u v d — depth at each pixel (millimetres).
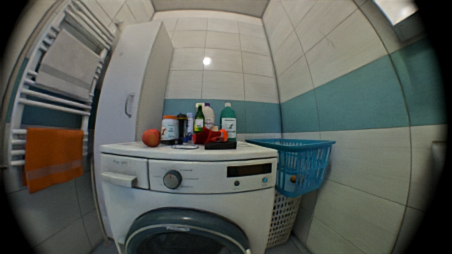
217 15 1001
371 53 192
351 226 213
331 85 409
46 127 194
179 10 959
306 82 587
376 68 188
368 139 238
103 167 213
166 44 705
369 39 182
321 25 378
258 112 882
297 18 535
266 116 886
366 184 216
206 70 878
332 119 417
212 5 938
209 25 954
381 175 170
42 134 156
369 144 232
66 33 181
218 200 248
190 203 238
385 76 163
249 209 253
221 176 253
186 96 829
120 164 223
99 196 372
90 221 312
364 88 248
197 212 227
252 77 918
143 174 230
